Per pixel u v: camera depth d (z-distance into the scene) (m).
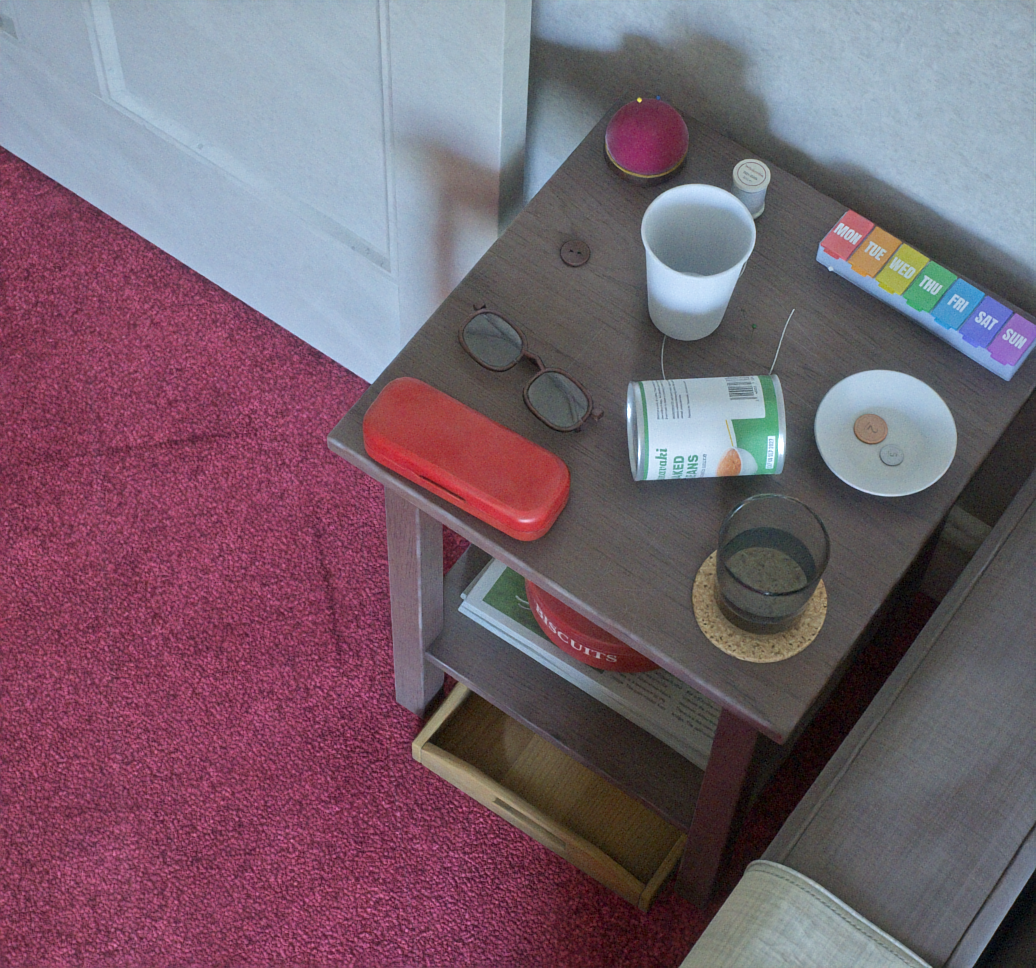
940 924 1.619
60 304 2.528
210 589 2.379
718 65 1.962
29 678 2.331
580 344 1.878
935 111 1.834
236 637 2.356
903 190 1.935
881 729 1.691
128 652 2.346
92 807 2.272
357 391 2.487
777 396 1.775
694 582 1.779
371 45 1.983
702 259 1.886
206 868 2.246
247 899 2.233
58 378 2.487
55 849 2.252
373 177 2.157
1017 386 1.869
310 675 2.338
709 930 1.637
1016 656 1.709
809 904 1.614
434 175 2.057
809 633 1.761
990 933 1.662
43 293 2.534
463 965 2.208
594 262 1.914
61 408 2.470
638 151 1.919
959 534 2.261
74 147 2.486
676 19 1.949
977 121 1.812
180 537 2.405
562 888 2.244
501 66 1.860
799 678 1.751
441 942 2.218
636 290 1.902
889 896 1.625
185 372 2.493
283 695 2.328
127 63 2.290
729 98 1.987
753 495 1.820
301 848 2.257
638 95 1.991
